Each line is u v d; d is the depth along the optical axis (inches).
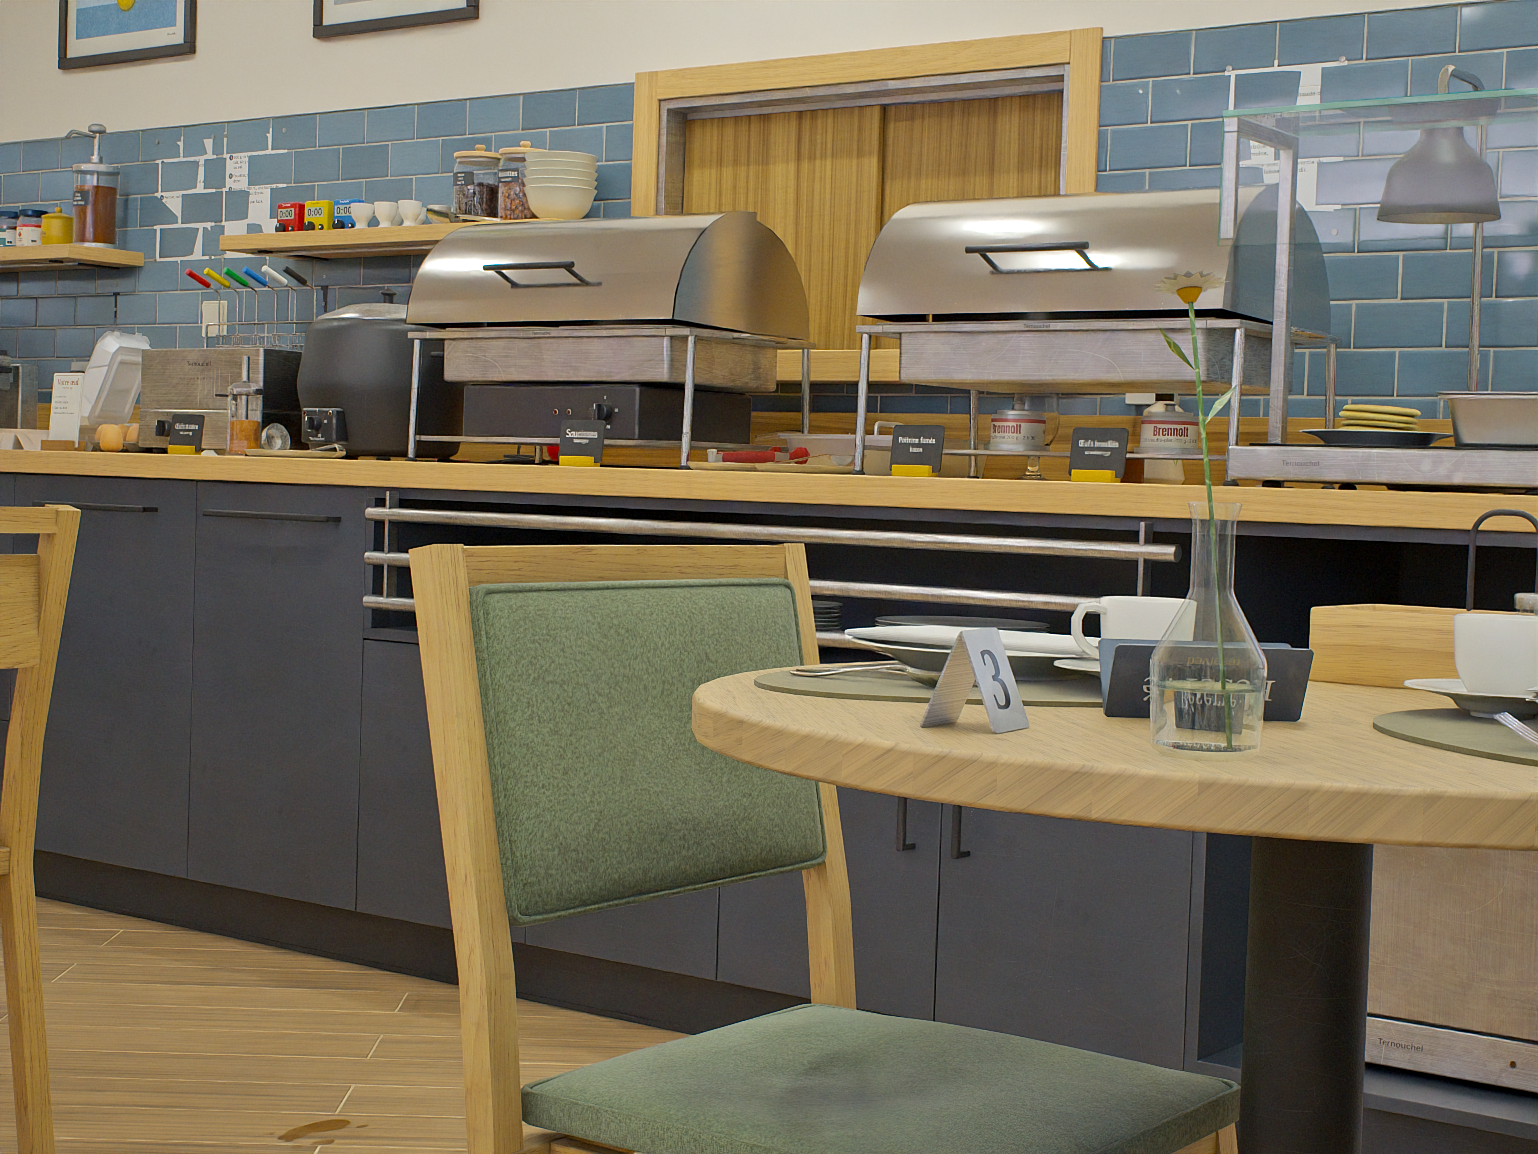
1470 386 135.95
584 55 186.70
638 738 69.98
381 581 161.63
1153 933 125.96
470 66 194.06
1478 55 143.78
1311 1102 57.82
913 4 168.28
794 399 174.63
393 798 159.93
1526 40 142.04
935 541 132.38
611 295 152.63
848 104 174.85
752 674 64.06
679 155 183.37
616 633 69.66
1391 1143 120.25
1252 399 152.88
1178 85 155.76
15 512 99.26
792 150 177.64
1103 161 159.12
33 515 100.09
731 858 72.74
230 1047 140.04
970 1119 61.17
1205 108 154.64
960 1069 67.32
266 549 167.23
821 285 176.18
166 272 216.77
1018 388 144.25
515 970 156.09
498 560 66.80
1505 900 118.72
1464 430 117.64
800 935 139.80
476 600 65.23
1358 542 138.82
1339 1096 57.93
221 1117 124.94
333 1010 150.55
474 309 159.72
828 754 49.53
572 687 67.65
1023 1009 130.78
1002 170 167.87
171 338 216.46
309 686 164.74
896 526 166.09
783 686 58.94
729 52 178.13
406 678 159.07
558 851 66.05
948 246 138.64
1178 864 125.04
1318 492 119.23
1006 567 160.79
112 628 177.49
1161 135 156.54
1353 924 57.90
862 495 135.79
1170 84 156.10
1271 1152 58.21
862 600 167.87
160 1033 142.90
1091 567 156.90
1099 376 133.38
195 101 214.44
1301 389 150.87
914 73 167.73
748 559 76.80
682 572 74.44
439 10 195.10
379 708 160.64
